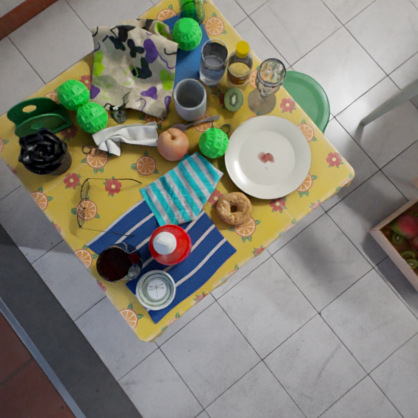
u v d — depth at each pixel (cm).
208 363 161.4
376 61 176.9
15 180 170.3
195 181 92.7
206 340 162.5
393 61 176.9
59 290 164.8
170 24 98.7
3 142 95.3
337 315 163.8
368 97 175.0
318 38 178.2
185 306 90.8
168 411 159.3
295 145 94.4
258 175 93.9
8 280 165.3
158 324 90.3
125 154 95.1
